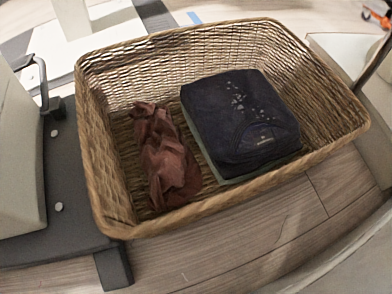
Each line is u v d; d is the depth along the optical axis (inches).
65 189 12.52
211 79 17.89
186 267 14.12
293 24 30.44
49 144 14.04
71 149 13.91
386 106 15.45
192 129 17.95
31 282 12.41
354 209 16.19
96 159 11.16
